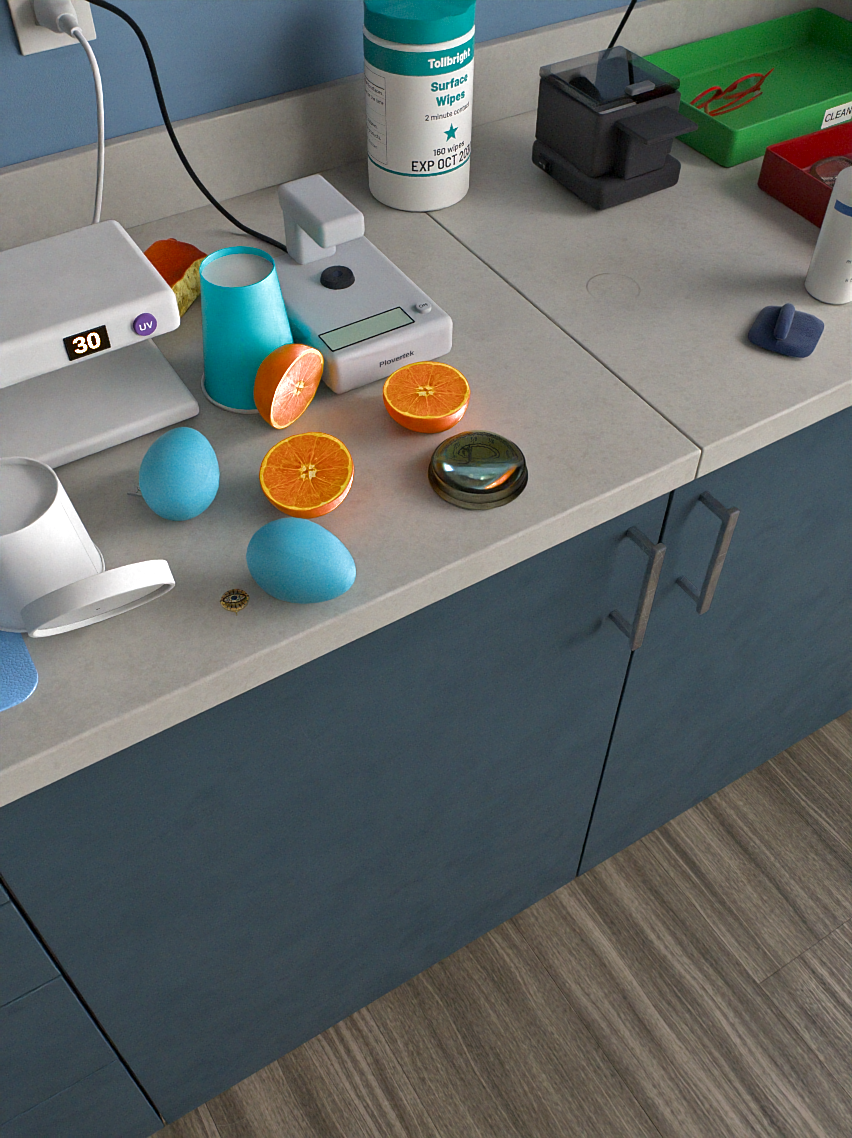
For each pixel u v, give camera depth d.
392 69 1.006
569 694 1.092
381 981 1.354
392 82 1.016
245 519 0.818
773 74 1.332
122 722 0.701
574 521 0.838
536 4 1.196
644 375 0.936
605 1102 1.395
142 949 0.963
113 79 1.003
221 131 1.076
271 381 0.836
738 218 1.111
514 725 1.070
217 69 1.050
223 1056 1.236
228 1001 1.140
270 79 1.087
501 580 0.878
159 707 0.712
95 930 0.897
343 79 1.122
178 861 0.896
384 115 1.046
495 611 0.905
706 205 1.128
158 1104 1.227
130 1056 1.100
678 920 1.560
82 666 0.725
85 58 0.977
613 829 1.450
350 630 0.772
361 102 1.140
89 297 0.792
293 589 0.728
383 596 0.768
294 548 0.722
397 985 1.397
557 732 1.138
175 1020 1.101
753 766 1.610
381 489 0.840
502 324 0.985
